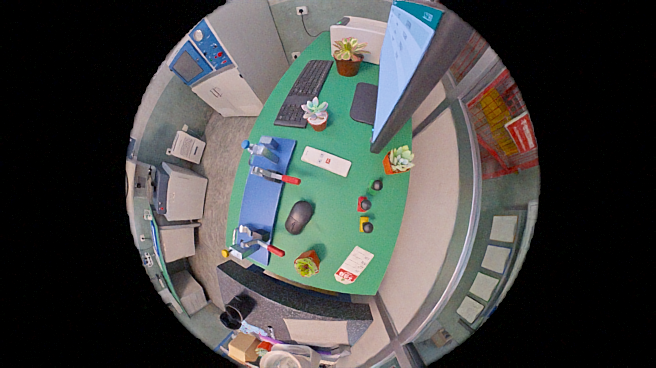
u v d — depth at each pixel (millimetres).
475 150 200
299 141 414
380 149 276
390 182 386
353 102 417
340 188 388
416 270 320
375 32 276
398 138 406
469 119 214
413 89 100
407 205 550
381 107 238
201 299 660
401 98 126
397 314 265
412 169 574
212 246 1082
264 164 386
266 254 344
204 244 1084
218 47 260
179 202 723
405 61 102
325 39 534
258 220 361
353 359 200
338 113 425
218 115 1366
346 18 321
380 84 283
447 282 164
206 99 790
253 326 228
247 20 234
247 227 332
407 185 382
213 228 1118
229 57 386
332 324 243
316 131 417
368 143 406
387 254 353
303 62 486
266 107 444
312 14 411
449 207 277
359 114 409
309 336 225
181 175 739
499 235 343
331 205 381
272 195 371
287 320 246
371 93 423
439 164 364
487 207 596
